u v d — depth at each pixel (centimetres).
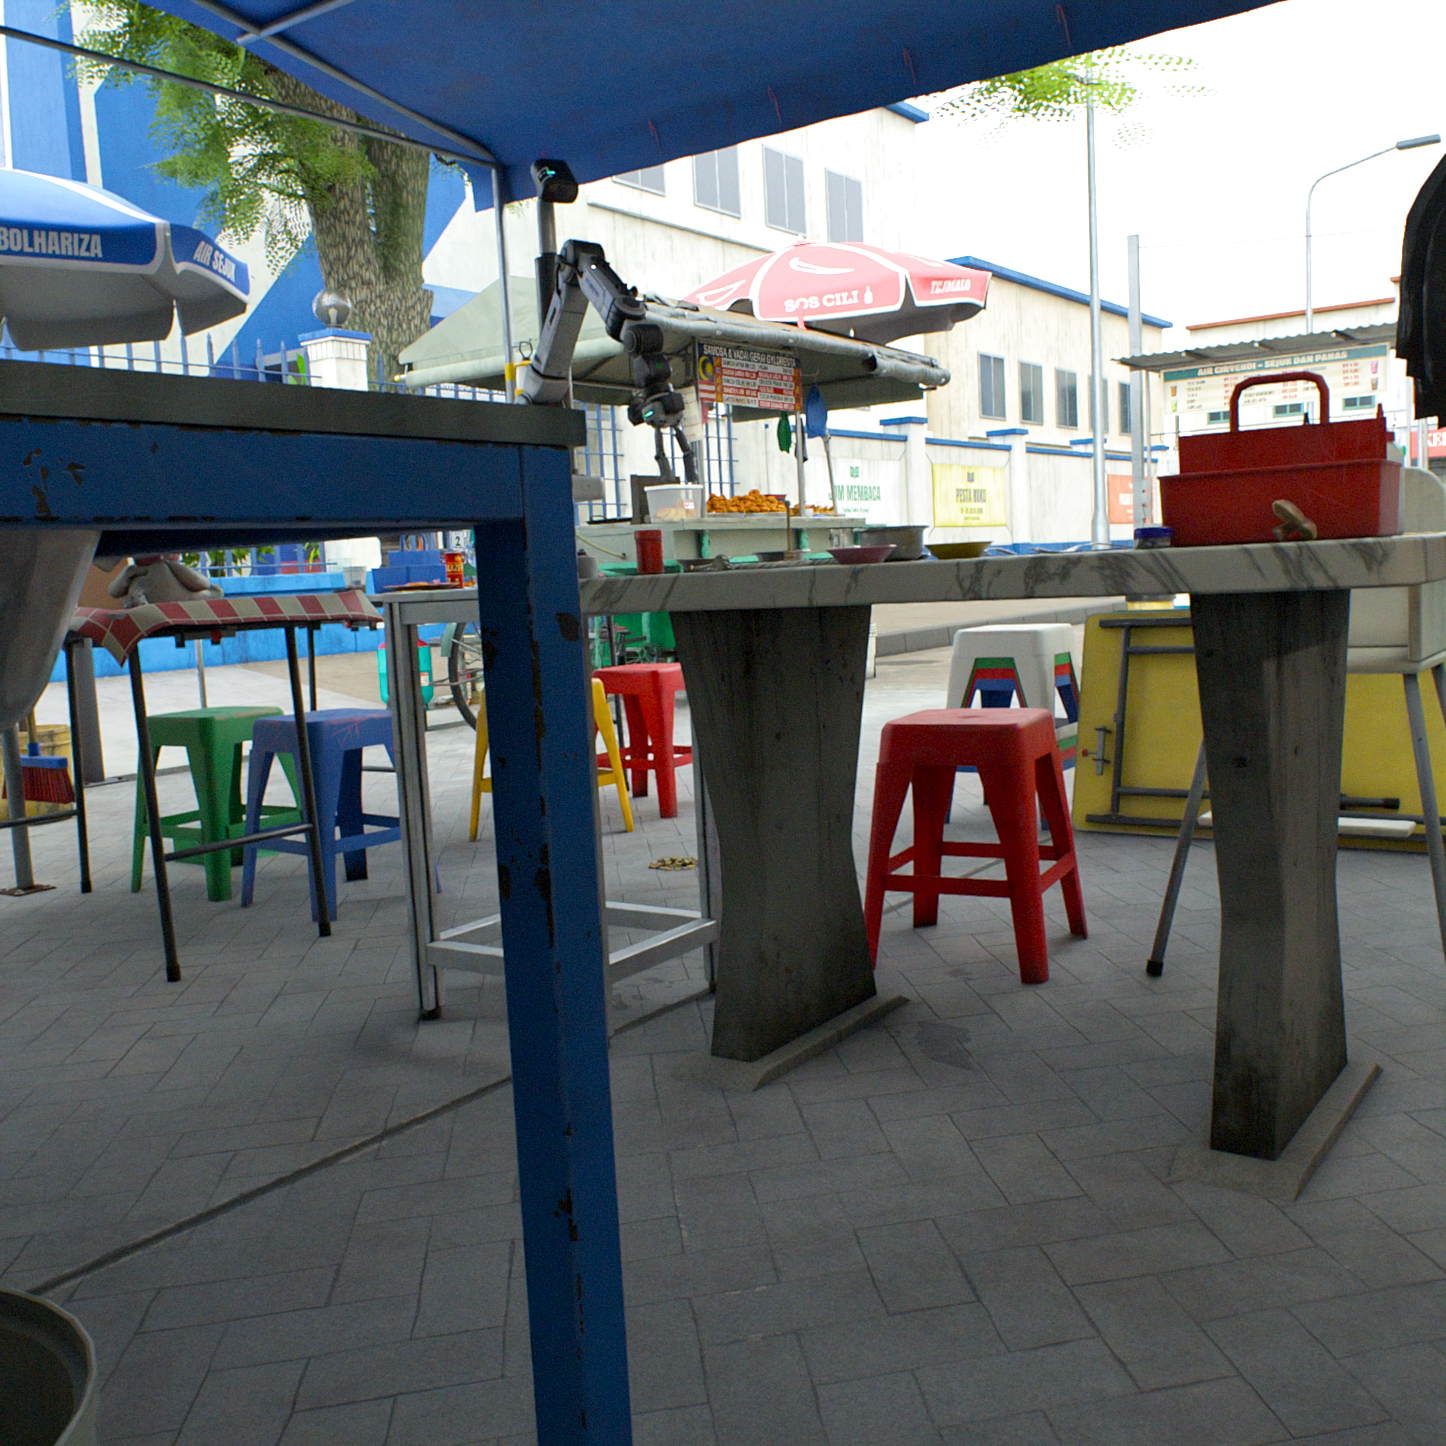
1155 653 384.6
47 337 577.4
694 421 726.3
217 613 282.4
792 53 444.8
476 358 695.1
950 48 425.5
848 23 425.3
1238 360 1096.4
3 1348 60.4
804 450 821.1
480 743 422.2
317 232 1331.0
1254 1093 175.3
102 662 918.2
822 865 232.6
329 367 1066.6
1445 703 260.8
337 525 41.4
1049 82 1447.2
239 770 400.5
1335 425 164.9
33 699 51.6
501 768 47.9
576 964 48.4
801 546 821.2
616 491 1357.3
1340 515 158.2
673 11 419.1
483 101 483.4
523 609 46.5
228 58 1156.3
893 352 814.1
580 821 48.4
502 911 48.7
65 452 33.4
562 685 47.6
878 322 1012.3
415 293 1345.0
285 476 38.4
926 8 415.1
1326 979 192.7
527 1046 48.7
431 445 42.6
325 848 334.3
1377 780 352.0
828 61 443.6
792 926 225.6
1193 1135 182.0
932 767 294.9
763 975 219.2
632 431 1352.7
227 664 993.7
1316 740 185.8
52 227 426.8
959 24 418.3
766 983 219.9
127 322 575.9
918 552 204.7
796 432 815.1
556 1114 48.3
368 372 1347.8
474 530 47.4
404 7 428.2
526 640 46.6
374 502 40.9
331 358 1064.2
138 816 376.7
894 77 437.1
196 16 439.1
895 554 203.1
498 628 47.2
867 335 1016.9
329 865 334.8
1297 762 178.1
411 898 252.3
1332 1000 195.7
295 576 1034.6
